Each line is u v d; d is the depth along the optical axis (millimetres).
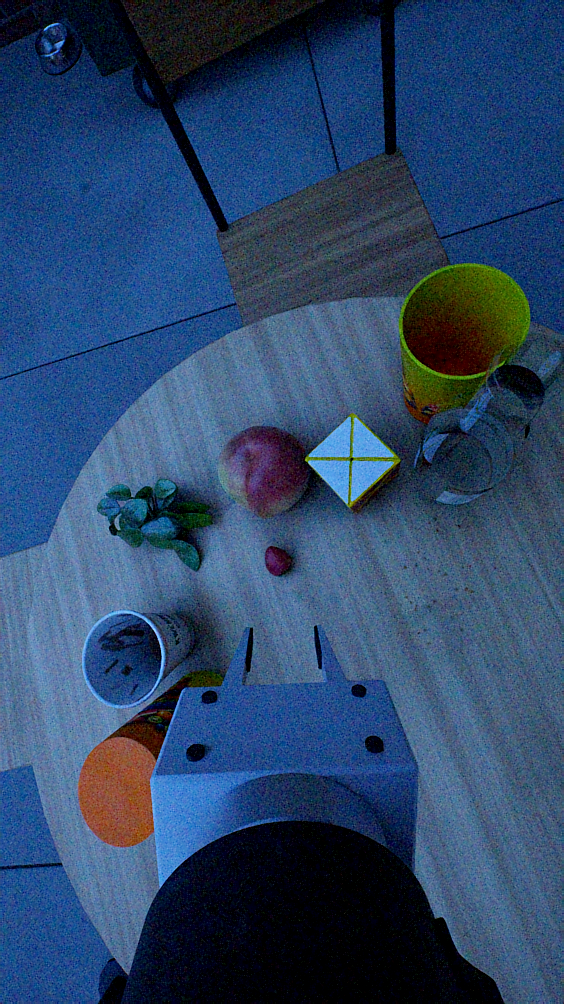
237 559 404
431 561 365
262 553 400
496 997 111
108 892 381
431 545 367
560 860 312
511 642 342
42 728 421
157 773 129
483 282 279
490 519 360
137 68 1366
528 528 353
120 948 371
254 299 766
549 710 329
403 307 276
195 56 563
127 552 431
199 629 401
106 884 383
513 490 360
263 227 786
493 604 349
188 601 408
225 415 431
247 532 406
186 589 411
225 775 129
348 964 78
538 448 361
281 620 386
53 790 408
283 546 396
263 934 81
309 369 419
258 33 560
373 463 332
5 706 746
